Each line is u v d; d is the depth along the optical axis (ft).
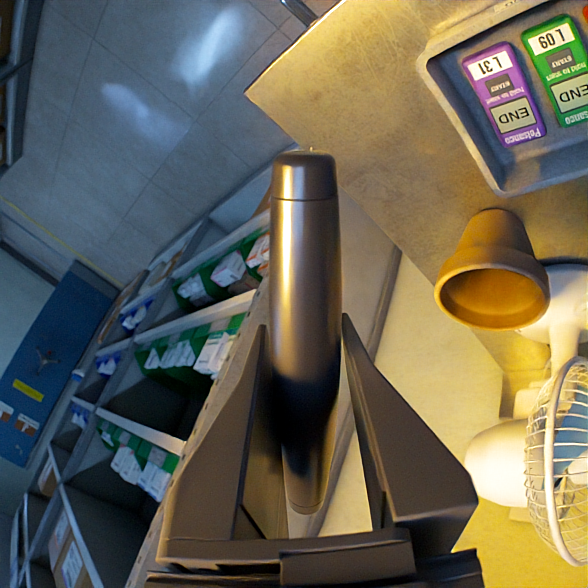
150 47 3.986
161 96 4.664
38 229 10.199
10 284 12.588
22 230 10.804
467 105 0.897
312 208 0.306
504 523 1.579
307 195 0.301
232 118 4.680
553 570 1.248
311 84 1.037
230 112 4.601
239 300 2.700
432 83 0.772
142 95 4.729
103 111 5.202
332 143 1.206
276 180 0.307
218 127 4.888
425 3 0.718
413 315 3.037
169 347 4.003
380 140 1.129
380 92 0.984
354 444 2.698
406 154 1.137
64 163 6.766
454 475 0.260
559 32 0.595
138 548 2.912
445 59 0.818
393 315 3.224
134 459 2.947
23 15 3.378
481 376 2.233
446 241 1.393
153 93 4.650
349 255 3.161
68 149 6.321
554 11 0.593
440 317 2.798
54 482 5.367
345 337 0.413
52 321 10.217
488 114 0.857
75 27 3.883
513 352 1.851
